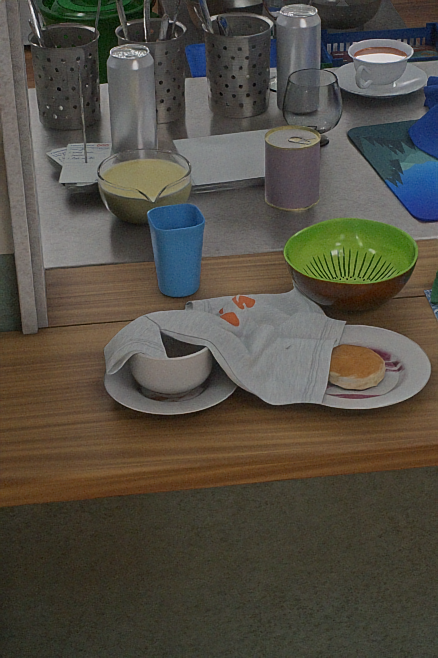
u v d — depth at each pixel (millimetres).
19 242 1707
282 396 1621
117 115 2134
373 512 1999
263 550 2008
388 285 1733
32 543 1953
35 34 2186
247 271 1890
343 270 1851
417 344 1699
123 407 1639
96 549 1972
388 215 2012
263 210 2032
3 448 1579
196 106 2339
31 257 1735
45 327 1787
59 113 2256
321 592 2060
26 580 1983
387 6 4616
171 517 1960
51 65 2217
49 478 1535
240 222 2004
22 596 1996
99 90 2285
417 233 1967
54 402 1650
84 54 2218
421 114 2295
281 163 1997
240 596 2045
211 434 1592
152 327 1634
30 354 1735
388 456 1575
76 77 2229
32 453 1570
